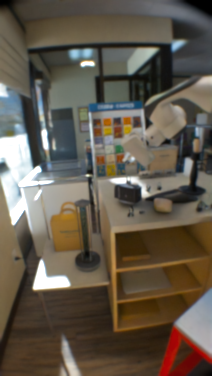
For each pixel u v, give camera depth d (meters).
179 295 1.308
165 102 0.605
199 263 1.062
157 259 0.966
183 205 0.917
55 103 4.662
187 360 0.808
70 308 1.408
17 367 0.989
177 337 0.526
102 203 1.152
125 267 0.931
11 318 1.280
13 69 1.785
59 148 2.981
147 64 3.345
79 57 3.953
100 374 0.954
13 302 1.363
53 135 2.901
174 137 0.690
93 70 4.444
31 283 1.670
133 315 1.155
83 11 2.127
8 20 1.595
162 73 2.595
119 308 1.209
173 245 1.063
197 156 0.991
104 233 1.221
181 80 5.624
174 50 3.672
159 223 0.792
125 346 1.106
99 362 1.022
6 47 1.546
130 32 2.340
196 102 0.512
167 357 0.595
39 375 0.950
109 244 0.946
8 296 1.302
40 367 0.998
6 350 1.093
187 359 0.813
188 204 0.923
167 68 2.550
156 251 1.027
